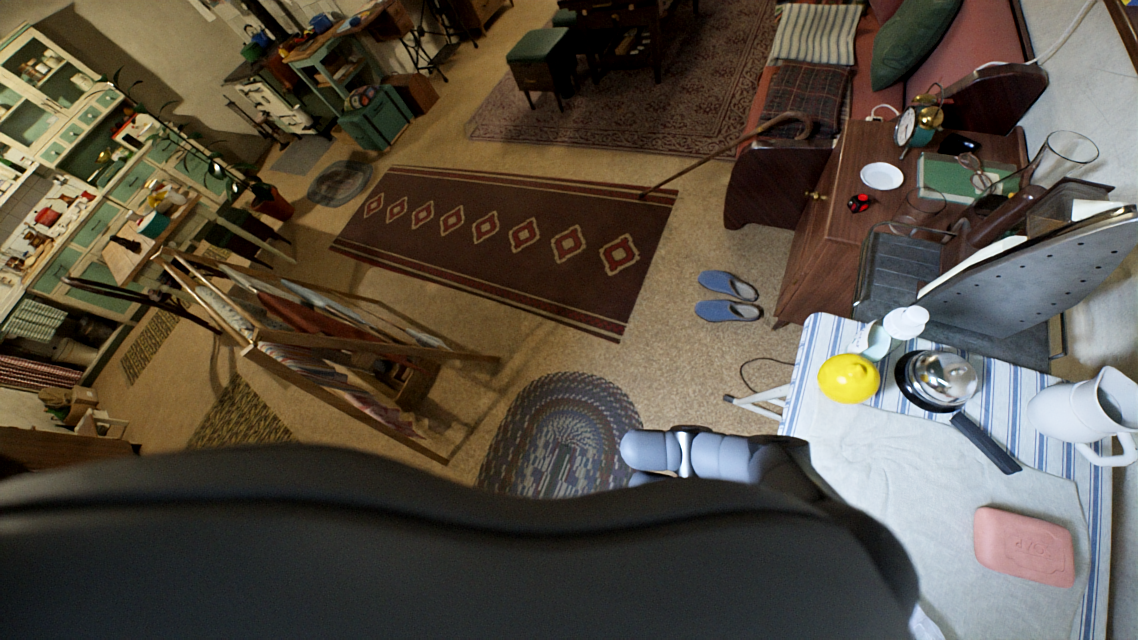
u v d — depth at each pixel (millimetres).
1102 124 464
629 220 1703
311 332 877
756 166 1152
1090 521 277
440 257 2015
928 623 283
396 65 3018
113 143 2826
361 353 1709
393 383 1702
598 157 1990
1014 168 631
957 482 332
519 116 2441
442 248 2046
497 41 3201
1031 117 653
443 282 1913
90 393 2681
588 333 1499
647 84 2159
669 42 2308
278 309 968
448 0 2867
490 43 3230
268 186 2721
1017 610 271
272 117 3307
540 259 1768
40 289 2396
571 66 2161
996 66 638
